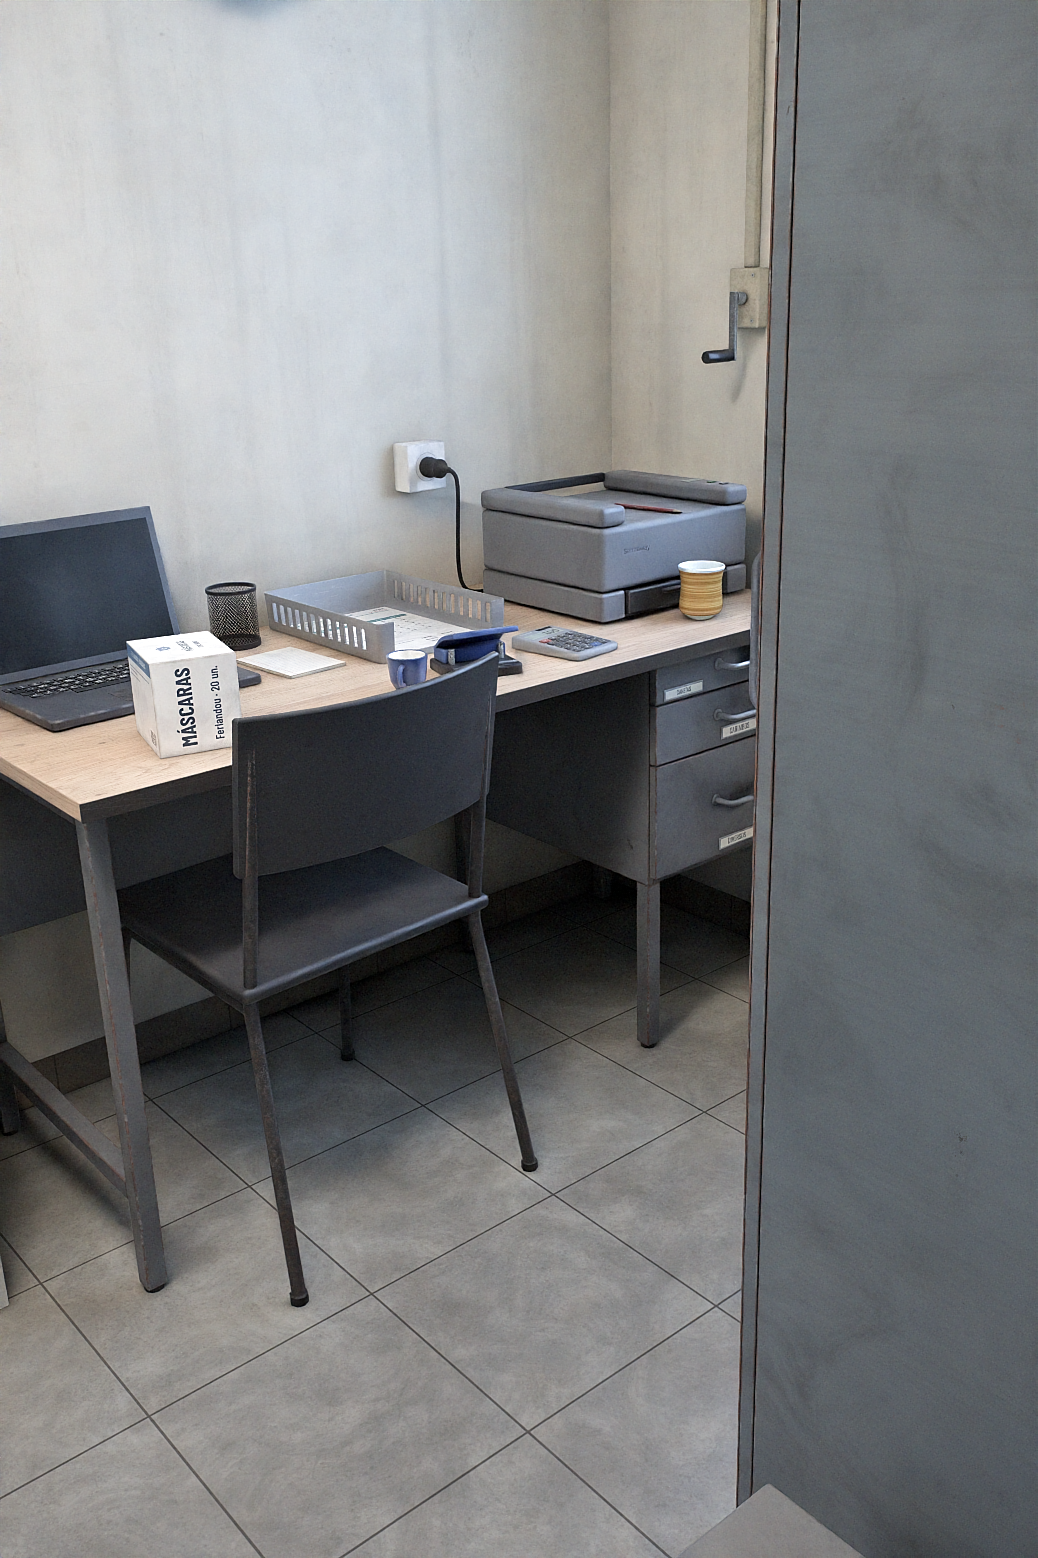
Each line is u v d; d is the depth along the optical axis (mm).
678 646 2299
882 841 1015
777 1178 1184
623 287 2812
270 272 2364
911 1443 1138
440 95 2490
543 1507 1634
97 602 2221
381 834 1903
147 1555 1590
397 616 2531
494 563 2616
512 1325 1912
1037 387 847
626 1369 1831
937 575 929
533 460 2816
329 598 2551
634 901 3159
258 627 2502
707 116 2561
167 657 1825
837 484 972
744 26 2457
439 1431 1744
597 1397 1788
